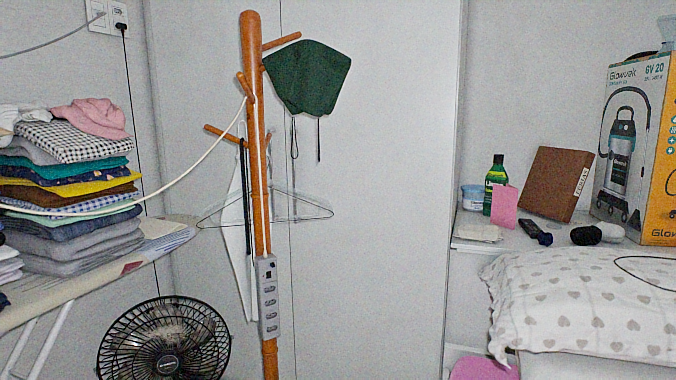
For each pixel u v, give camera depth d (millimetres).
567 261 831
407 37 1071
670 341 636
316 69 893
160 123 1466
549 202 1380
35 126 816
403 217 1191
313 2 1146
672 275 711
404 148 1143
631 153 1164
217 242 1490
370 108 1154
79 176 882
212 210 1464
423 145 1121
